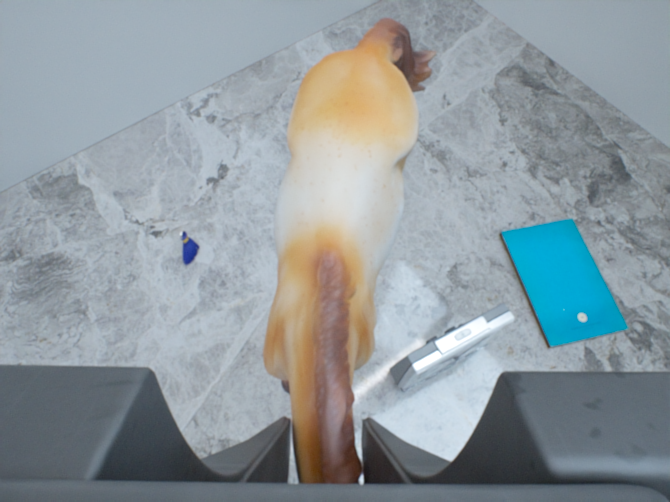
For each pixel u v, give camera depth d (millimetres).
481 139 728
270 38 771
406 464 88
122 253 627
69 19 555
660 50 663
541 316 591
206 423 534
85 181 677
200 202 665
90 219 649
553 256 631
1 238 633
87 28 576
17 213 650
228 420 536
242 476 81
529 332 591
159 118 732
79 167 687
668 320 603
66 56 584
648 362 577
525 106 761
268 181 684
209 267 621
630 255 644
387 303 604
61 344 570
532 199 681
